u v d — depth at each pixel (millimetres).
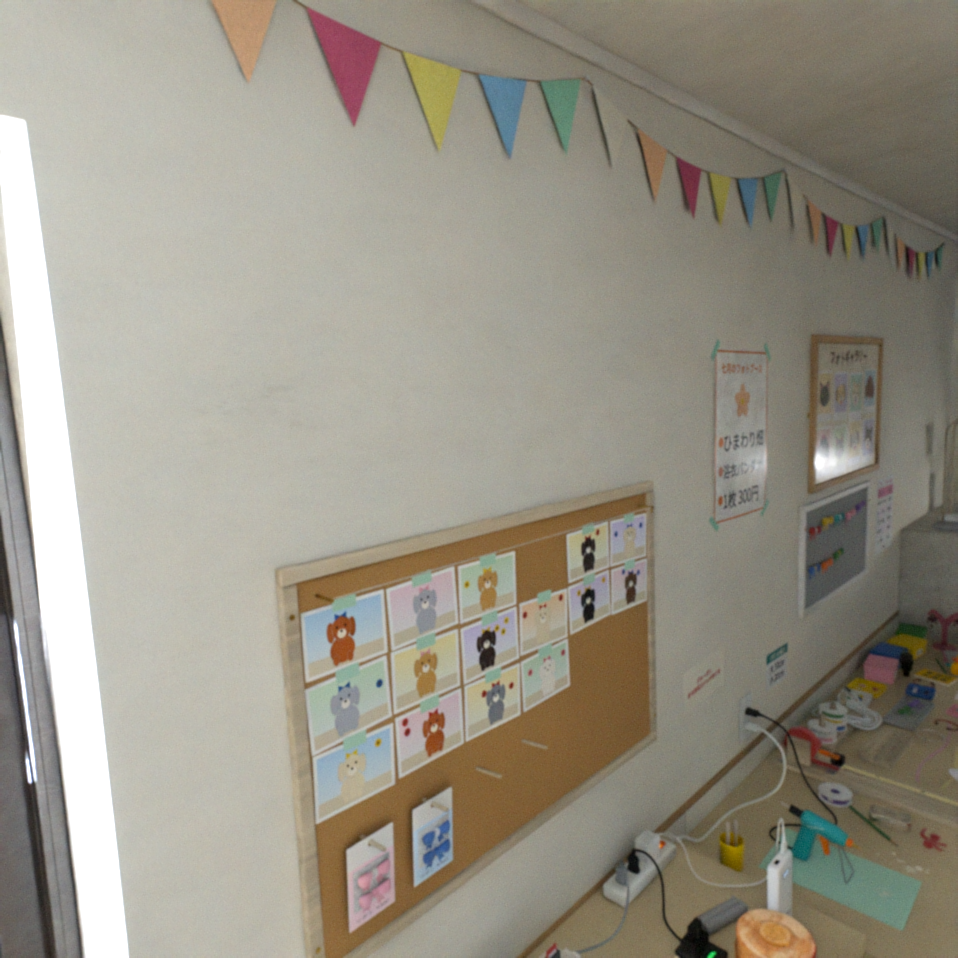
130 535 712
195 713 772
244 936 832
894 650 2513
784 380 1885
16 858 861
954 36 1241
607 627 1328
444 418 1009
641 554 1398
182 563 751
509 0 1036
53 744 845
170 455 735
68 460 671
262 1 771
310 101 827
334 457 880
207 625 775
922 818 1658
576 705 1271
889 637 2771
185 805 771
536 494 1169
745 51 1249
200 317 749
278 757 849
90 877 813
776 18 1141
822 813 1689
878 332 2440
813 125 1639
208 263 752
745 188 1627
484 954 1144
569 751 1263
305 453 850
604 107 1223
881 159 1933
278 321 814
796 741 1886
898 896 1417
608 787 1382
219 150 753
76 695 760
